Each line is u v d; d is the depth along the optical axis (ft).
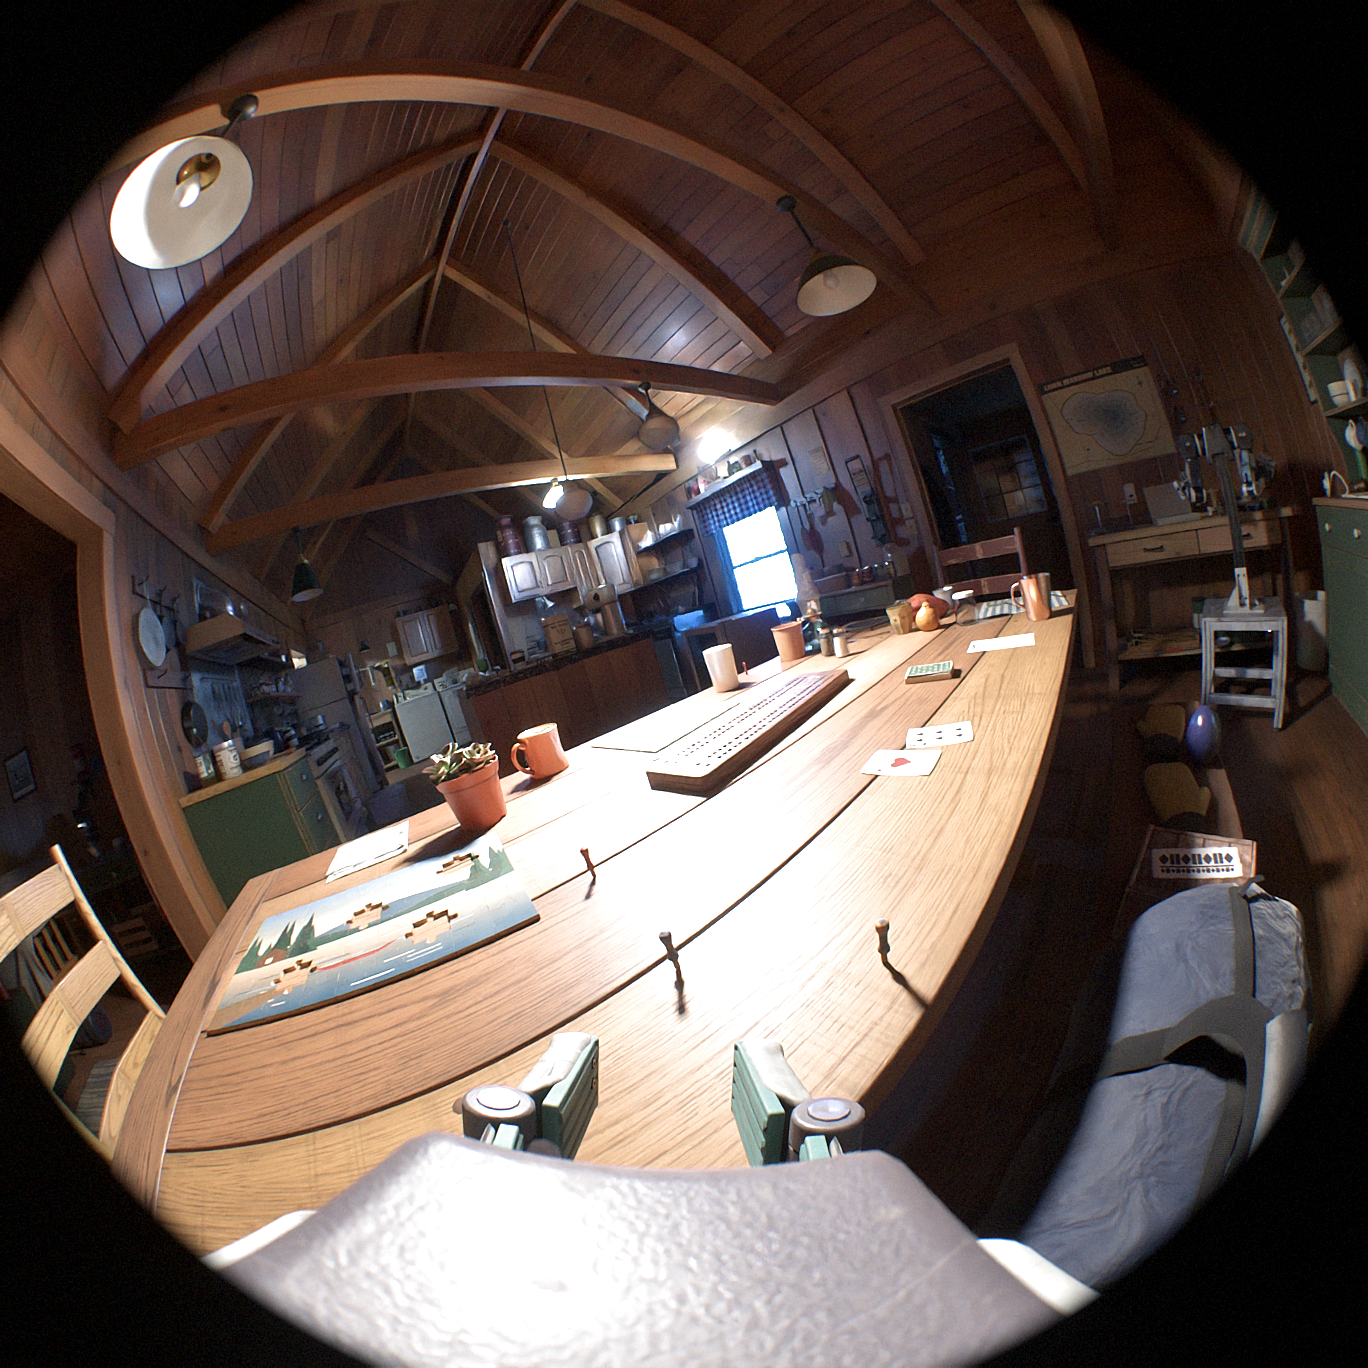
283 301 4.718
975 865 0.869
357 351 9.369
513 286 10.481
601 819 1.884
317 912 1.367
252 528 7.283
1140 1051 0.314
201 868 3.636
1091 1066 0.424
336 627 18.837
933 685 2.252
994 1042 1.787
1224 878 0.660
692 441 14.090
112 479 2.411
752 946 0.902
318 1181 0.249
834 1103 0.184
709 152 2.708
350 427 12.018
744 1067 0.269
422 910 1.334
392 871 1.756
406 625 20.251
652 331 11.153
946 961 0.647
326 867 1.911
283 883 1.738
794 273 8.092
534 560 16.337
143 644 3.326
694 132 2.569
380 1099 0.519
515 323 11.711
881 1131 1.545
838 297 4.152
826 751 1.904
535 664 7.821
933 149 3.767
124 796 2.541
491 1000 0.868
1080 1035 0.560
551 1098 0.199
